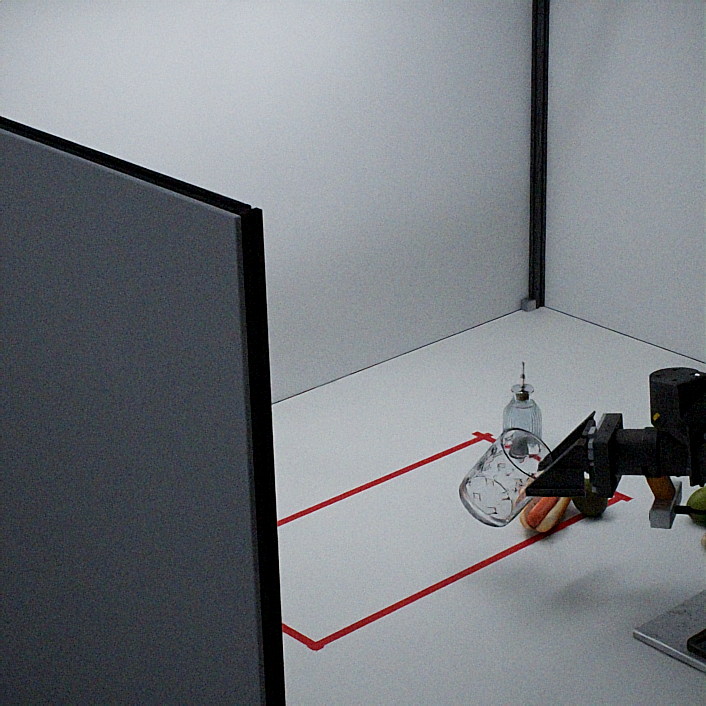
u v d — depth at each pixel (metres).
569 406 2.801
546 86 3.016
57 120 2.432
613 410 2.785
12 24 2.347
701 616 2.226
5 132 1.531
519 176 3.064
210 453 1.433
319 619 2.262
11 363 1.633
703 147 2.816
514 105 3.008
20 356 1.617
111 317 1.485
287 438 2.725
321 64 2.709
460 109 2.928
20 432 1.657
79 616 1.672
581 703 2.085
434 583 2.334
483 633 2.224
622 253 3.002
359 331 2.917
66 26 2.401
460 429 2.738
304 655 2.190
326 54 2.710
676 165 2.865
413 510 2.512
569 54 2.966
